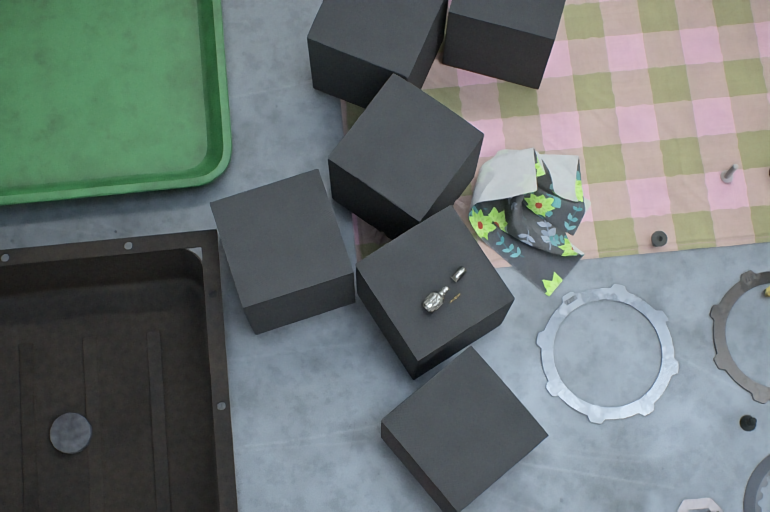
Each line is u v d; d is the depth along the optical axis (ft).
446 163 3.598
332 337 3.877
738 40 4.126
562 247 3.917
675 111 4.061
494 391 3.437
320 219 3.553
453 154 3.605
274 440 3.798
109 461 3.773
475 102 4.067
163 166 3.998
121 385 3.830
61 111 4.040
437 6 3.713
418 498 3.759
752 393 3.838
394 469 3.779
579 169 4.009
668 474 3.782
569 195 3.967
